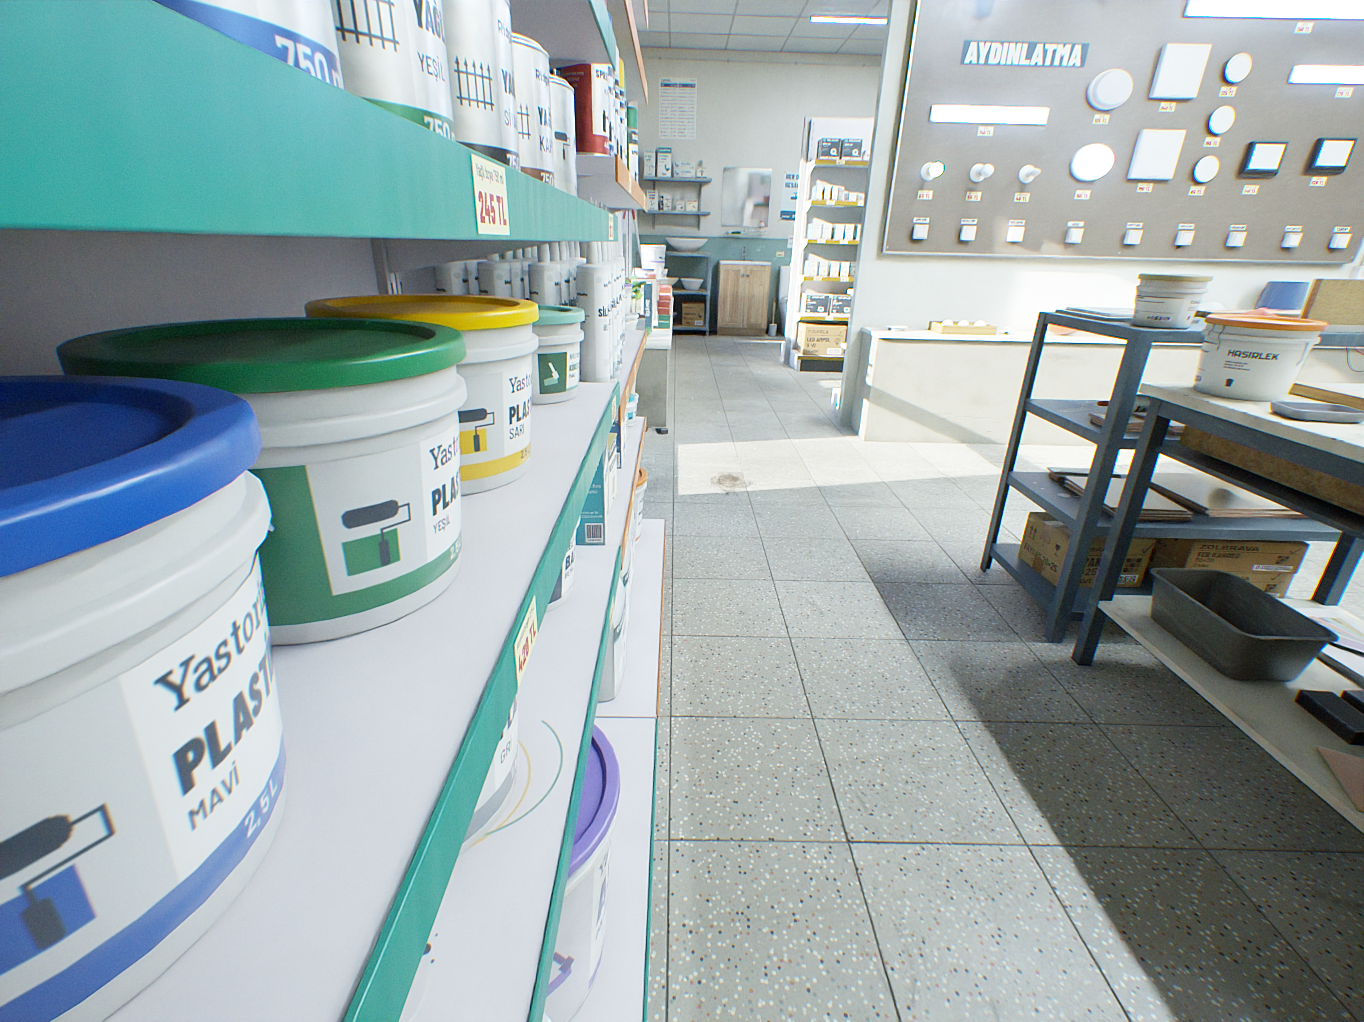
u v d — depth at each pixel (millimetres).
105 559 154
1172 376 3564
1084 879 1141
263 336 392
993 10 3144
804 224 5544
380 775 269
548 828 589
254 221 132
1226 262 3641
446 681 327
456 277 1005
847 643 1792
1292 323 1247
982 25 3166
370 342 384
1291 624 1395
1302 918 1091
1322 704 1249
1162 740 1474
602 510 1159
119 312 509
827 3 5621
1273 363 1283
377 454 331
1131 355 1527
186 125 113
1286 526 1731
